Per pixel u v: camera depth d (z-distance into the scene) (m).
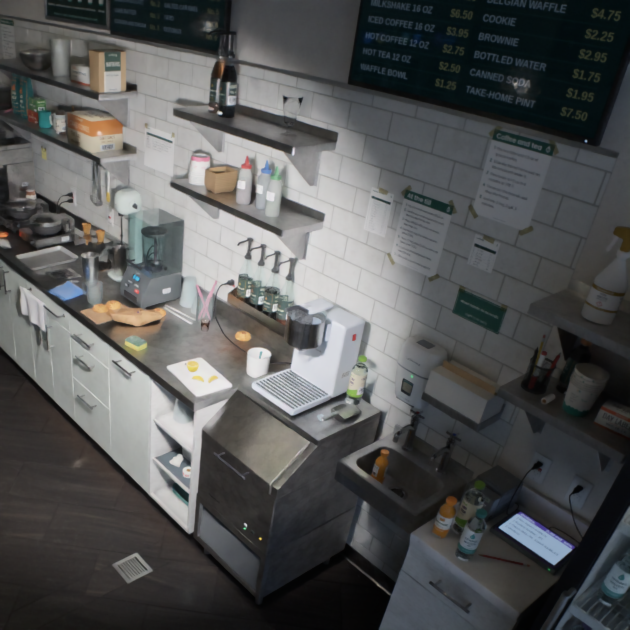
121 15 3.344
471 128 2.170
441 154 2.291
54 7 3.912
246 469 2.796
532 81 1.905
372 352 2.865
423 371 2.548
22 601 3.138
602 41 1.719
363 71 2.353
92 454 4.052
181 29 3.029
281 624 3.113
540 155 2.020
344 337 2.710
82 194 4.412
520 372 2.337
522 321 2.264
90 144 3.698
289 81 2.713
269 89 2.815
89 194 4.338
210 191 3.076
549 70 1.856
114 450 3.805
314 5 2.486
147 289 3.562
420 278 2.542
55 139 3.963
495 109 2.025
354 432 2.816
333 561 3.448
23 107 4.341
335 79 2.534
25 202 4.461
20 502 3.681
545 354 2.071
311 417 2.796
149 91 3.474
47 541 3.458
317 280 2.981
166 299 3.679
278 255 3.126
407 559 2.431
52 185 4.714
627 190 1.858
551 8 1.790
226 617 3.129
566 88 1.837
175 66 3.242
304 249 2.973
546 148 1.998
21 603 3.129
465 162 2.230
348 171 2.638
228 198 3.013
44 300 3.898
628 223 1.887
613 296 1.831
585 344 2.040
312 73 2.610
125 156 3.719
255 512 2.861
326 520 3.083
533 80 1.902
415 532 2.346
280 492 2.699
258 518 2.858
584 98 1.809
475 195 2.244
